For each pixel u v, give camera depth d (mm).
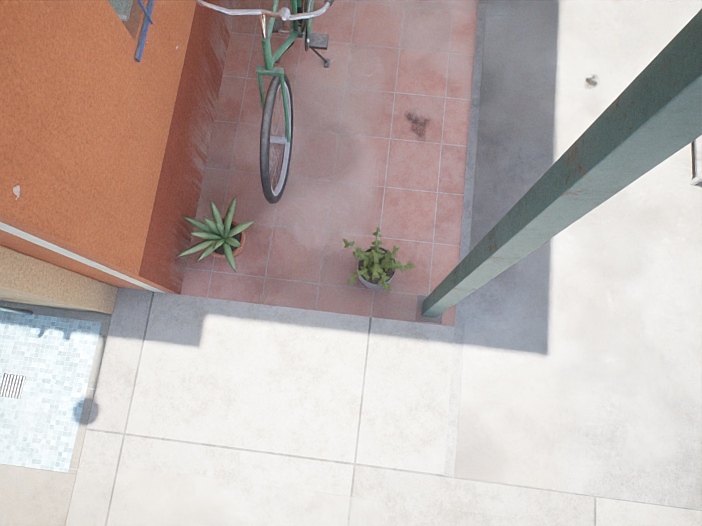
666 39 3050
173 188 2505
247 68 3062
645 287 2723
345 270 2776
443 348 2673
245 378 2658
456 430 2581
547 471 2530
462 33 3086
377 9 3135
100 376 2675
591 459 2538
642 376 2622
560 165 902
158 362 2685
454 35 3084
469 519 2488
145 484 2553
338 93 3013
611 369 2632
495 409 2600
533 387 2620
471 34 3083
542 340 2672
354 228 2827
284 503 2521
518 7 3119
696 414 2576
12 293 2114
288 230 2832
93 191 1797
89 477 2565
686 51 558
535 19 3098
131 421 2622
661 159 712
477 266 1483
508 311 2709
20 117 1394
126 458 2582
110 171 1896
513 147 2916
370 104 2993
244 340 2702
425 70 3036
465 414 2597
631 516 2477
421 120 2964
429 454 2558
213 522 2508
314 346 2688
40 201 1517
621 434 2561
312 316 2723
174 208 2546
